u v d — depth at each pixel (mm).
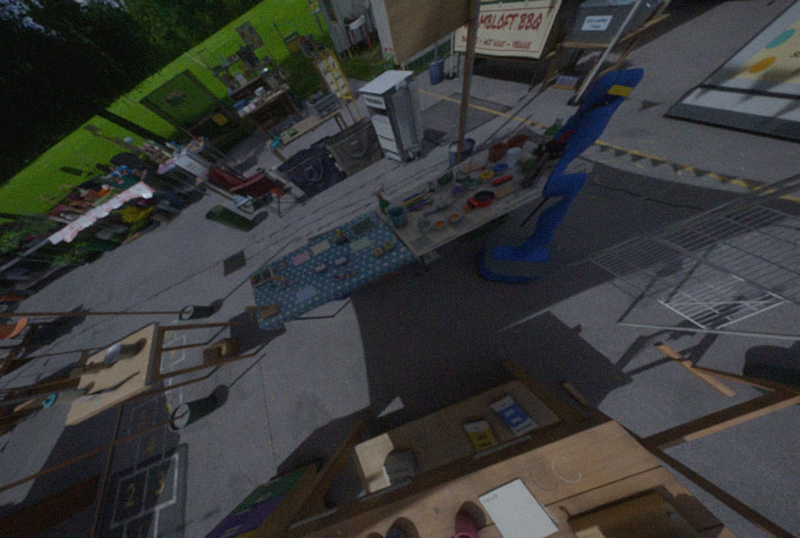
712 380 900
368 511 529
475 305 1391
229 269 2477
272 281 1171
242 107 3085
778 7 1740
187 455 1541
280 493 1014
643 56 1967
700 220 539
